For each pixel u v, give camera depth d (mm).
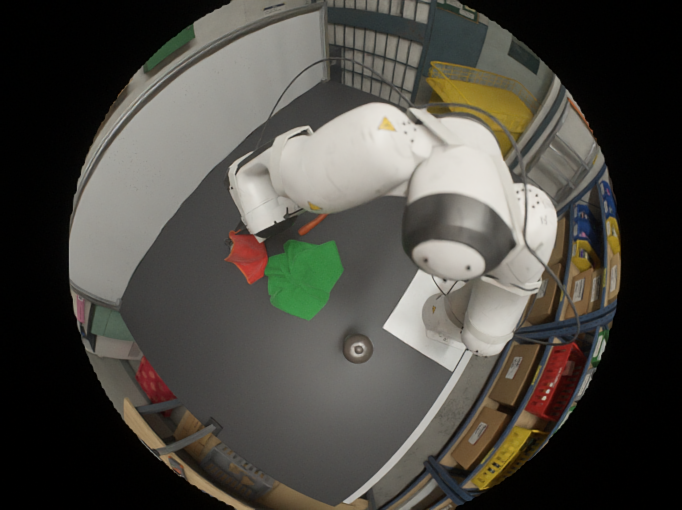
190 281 787
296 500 831
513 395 940
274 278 794
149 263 808
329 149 222
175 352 694
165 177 743
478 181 174
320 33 869
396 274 801
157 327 721
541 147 1074
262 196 441
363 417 644
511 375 1083
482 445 852
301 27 748
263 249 802
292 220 508
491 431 887
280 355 711
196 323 736
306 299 768
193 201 904
